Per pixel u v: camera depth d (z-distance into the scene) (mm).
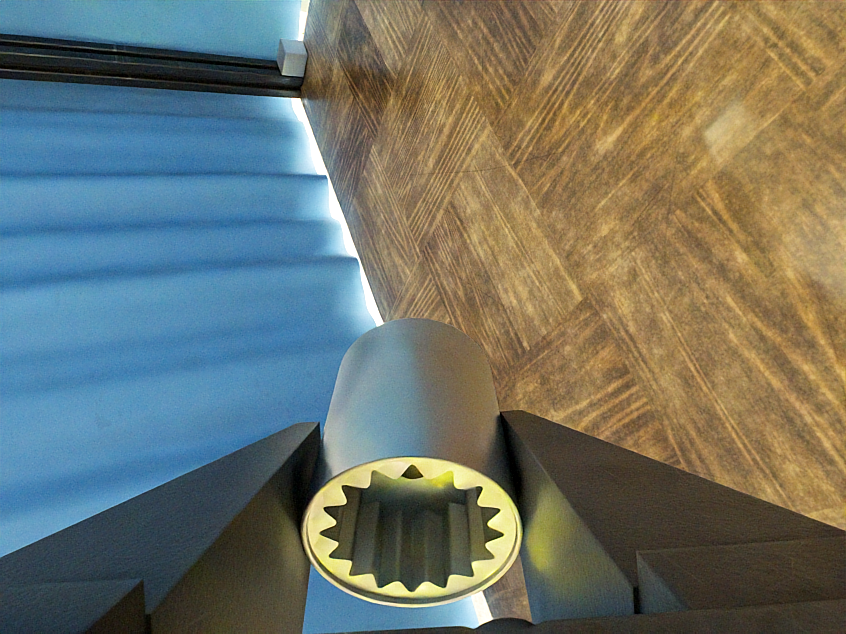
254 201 749
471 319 505
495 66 426
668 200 307
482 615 2128
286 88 843
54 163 668
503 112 425
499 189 442
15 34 678
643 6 304
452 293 529
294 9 803
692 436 313
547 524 75
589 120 350
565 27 357
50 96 729
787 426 265
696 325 302
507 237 441
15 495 473
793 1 238
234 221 724
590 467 75
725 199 278
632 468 73
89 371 545
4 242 578
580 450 83
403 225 602
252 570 68
